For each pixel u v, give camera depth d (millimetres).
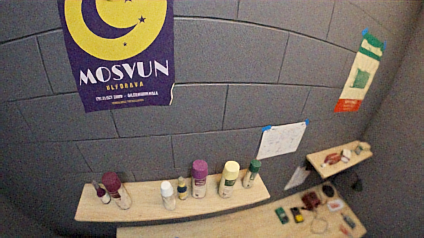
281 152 844
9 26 226
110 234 1065
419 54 567
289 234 1033
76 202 719
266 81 559
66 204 714
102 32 341
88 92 421
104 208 562
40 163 507
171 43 412
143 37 382
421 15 488
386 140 883
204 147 675
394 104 806
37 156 484
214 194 701
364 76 683
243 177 795
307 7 420
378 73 707
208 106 564
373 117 1000
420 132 615
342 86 679
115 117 497
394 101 804
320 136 879
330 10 435
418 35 543
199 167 569
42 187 591
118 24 344
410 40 604
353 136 1060
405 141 724
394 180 785
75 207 747
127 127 531
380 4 437
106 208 564
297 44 497
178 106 535
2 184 501
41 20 260
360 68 637
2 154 416
